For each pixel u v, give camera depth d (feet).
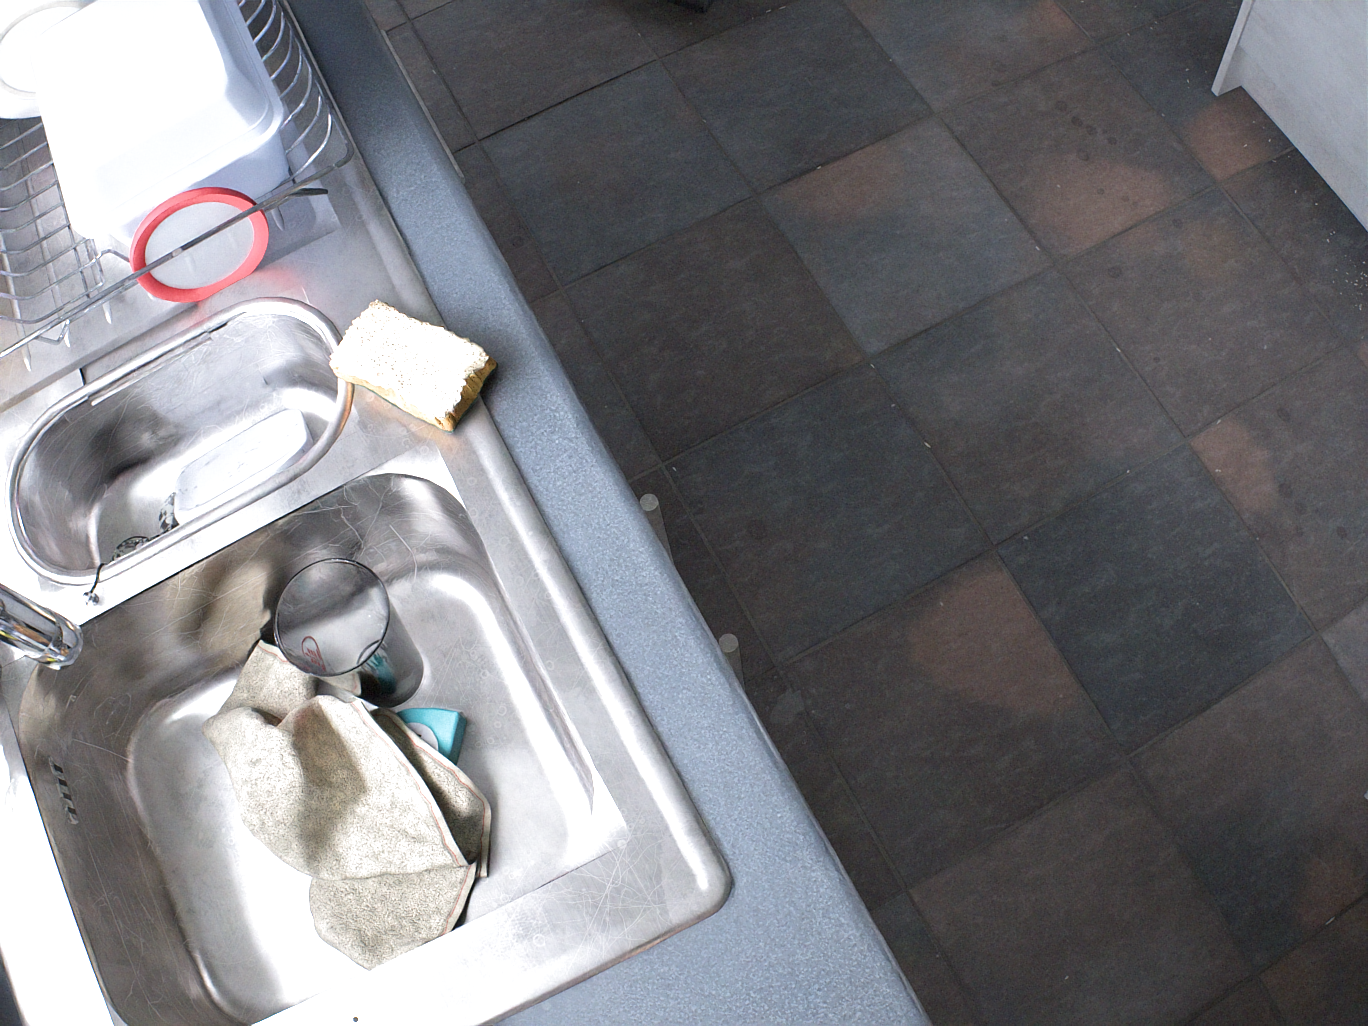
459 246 3.301
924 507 6.118
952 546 6.032
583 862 2.665
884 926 5.387
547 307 6.716
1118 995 5.168
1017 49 7.170
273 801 3.030
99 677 3.163
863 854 5.516
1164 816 5.453
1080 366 6.342
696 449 6.330
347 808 3.168
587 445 3.048
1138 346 6.359
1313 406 6.153
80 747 3.142
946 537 6.051
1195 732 5.584
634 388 6.487
